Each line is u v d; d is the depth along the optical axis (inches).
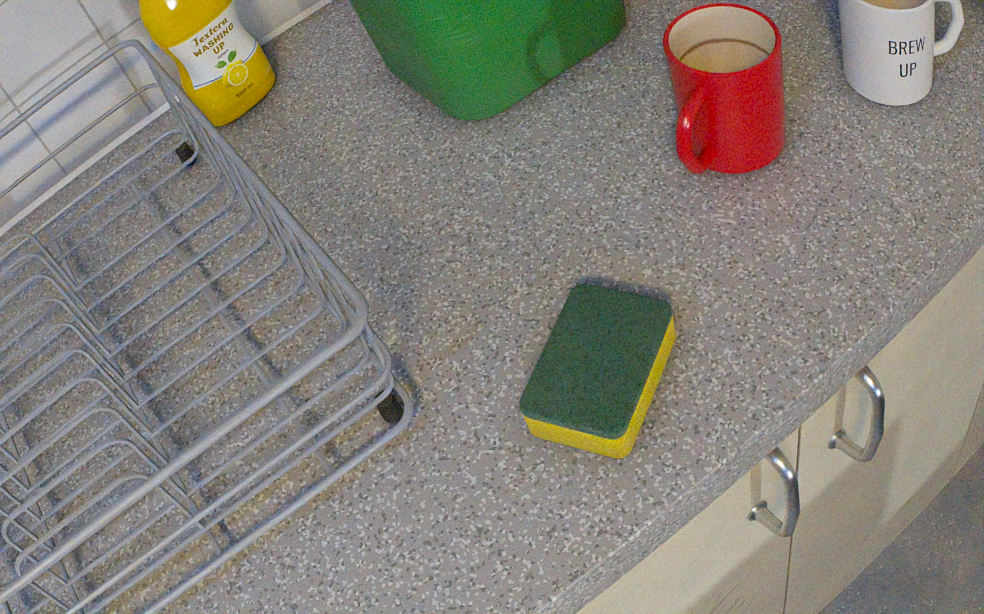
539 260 25.97
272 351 26.84
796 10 28.86
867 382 25.55
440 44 26.82
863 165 24.67
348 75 32.94
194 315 28.52
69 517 20.65
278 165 31.25
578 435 21.82
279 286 28.15
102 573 24.29
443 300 26.13
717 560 30.46
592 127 28.22
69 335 29.73
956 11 23.72
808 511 33.32
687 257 24.66
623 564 21.61
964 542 51.32
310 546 23.08
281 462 24.68
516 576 21.20
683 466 21.51
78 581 24.35
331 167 30.42
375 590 21.96
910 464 39.14
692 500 21.59
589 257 25.55
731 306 23.47
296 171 30.81
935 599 50.09
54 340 29.82
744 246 24.34
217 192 31.40
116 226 32.06
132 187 33.02
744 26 24.47
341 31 34.65
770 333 22.72
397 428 23.10
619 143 27.56
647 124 27.68
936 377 33.63
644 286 24.54
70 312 25.83
